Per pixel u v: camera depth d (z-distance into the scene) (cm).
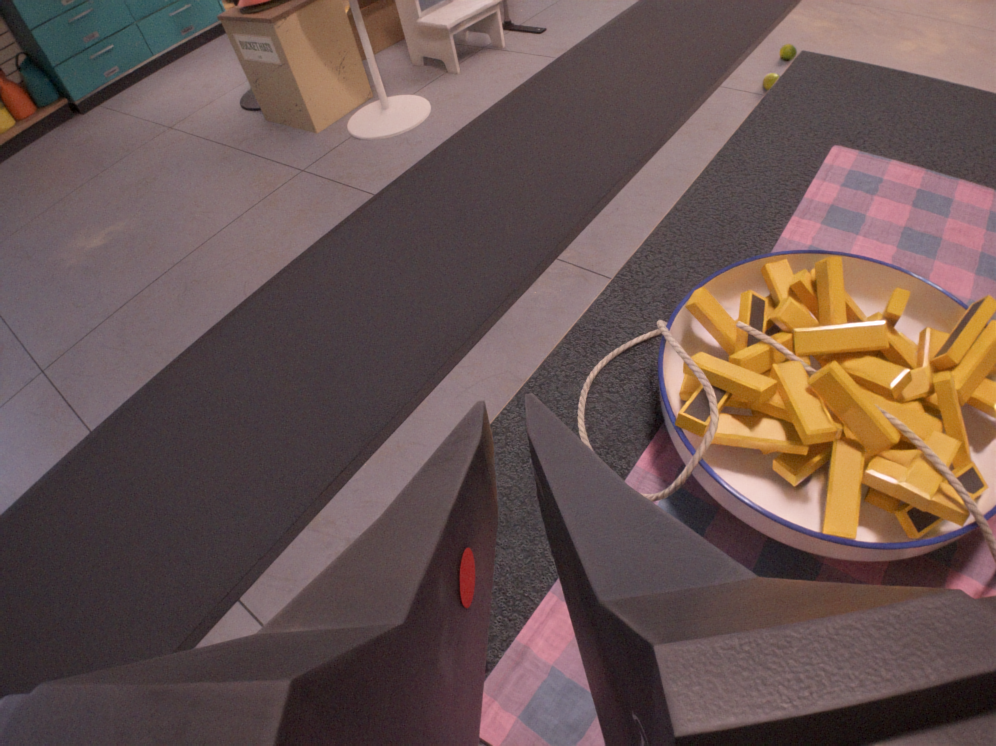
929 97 59.4
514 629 31.6
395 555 6.9
